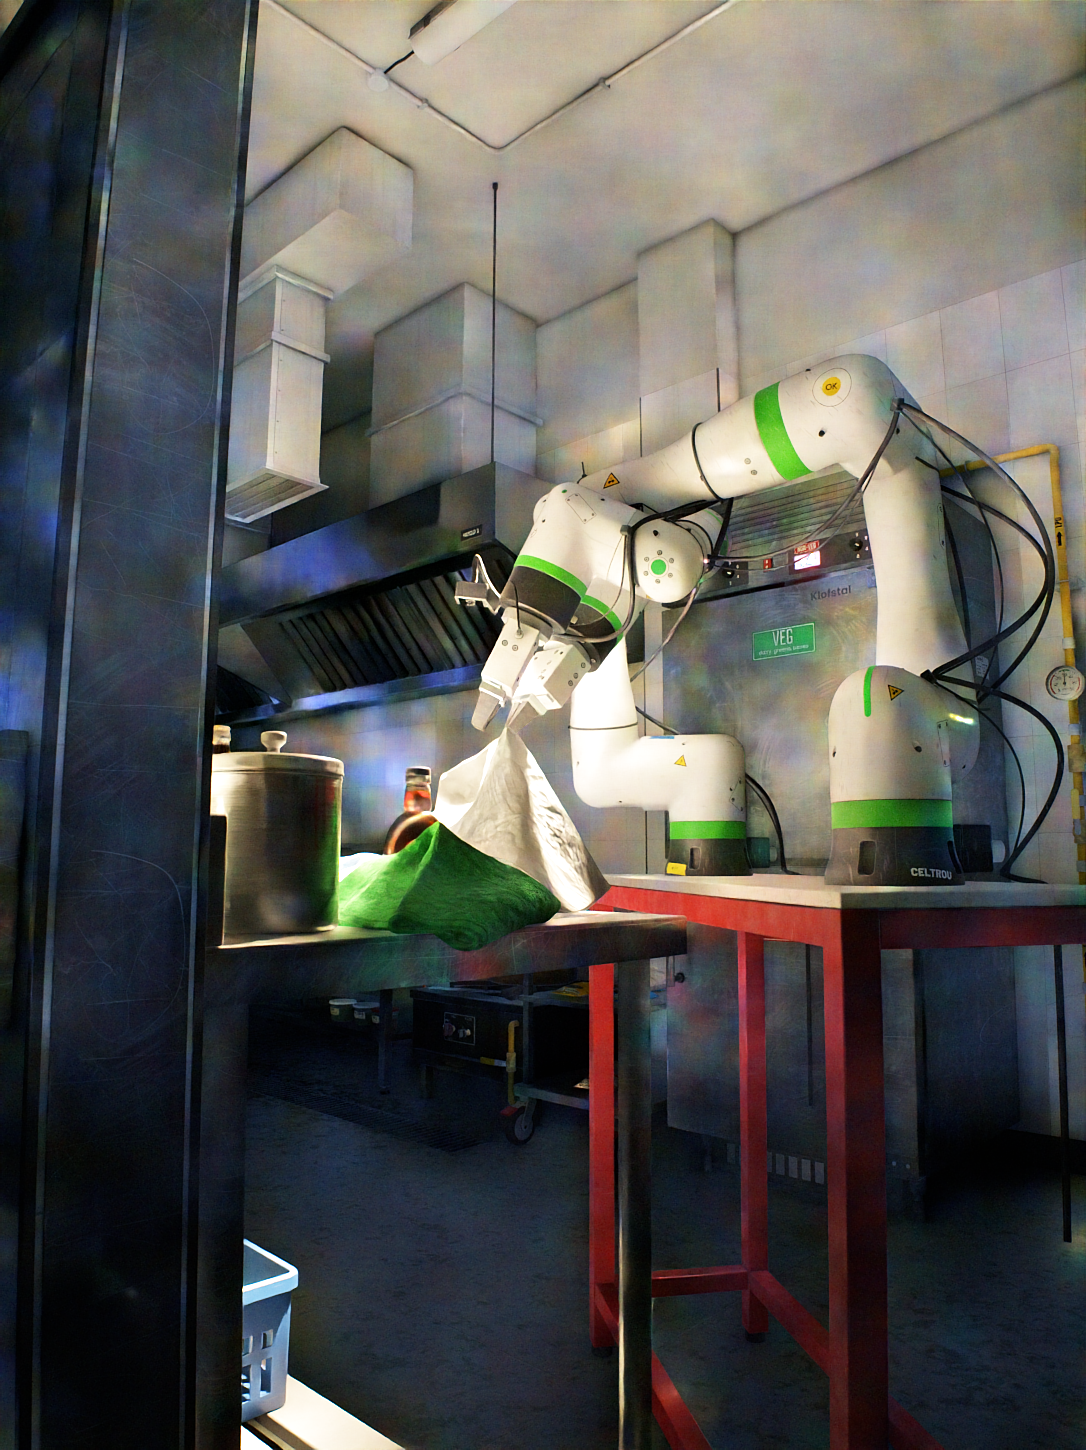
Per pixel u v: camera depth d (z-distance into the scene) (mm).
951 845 1111
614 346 4394
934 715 1109
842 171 3604
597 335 4473
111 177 706
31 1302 601
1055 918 944
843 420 1189
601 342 4451
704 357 3858
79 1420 612
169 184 739
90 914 652
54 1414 601
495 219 3678
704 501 1349
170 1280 666
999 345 3209
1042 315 3119
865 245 3581
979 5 2833
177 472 726
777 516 2836
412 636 4689
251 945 763
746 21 2928
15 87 879
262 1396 1419
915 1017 2427
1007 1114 2841
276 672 5453
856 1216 873
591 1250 1840
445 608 4400
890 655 1302
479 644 4422
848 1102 885
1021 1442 1490
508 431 4478
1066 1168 1124
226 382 764
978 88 3167
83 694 662
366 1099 3796
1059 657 2998
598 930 1060
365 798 5319
